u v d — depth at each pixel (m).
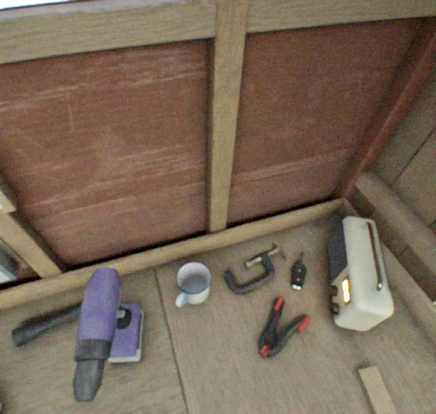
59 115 0.453
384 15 0.464
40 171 0.518
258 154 0.674
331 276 0.754
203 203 0.749
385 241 0.838
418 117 0.651
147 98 0.480
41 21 0.327
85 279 0.738
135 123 0.508
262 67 0.505
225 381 0.629
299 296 0.756
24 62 0.383
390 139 0.736
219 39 0.406
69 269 0.778
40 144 0.479
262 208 0.863
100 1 0.355
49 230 0.640
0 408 0.571
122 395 0.608
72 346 0.668
